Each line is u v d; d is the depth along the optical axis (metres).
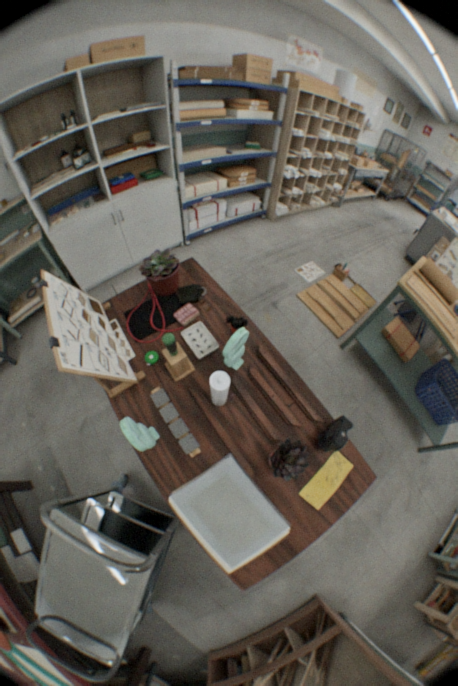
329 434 0.617
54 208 1.297
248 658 0.524
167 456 0.637
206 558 1.056
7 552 0.658
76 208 1.304
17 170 0.709
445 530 0.963
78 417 1.427
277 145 1.634
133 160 1.369
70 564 0.457
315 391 1.590
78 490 1.190
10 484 0.920
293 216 2.635
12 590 0.323
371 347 1.524
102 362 0.592
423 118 1.842
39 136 0.751
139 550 0.724
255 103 1.173
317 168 2.097
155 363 0.771
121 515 0.791
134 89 0.849
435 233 1.819
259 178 2.120
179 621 0.778
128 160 1.375
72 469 1.252
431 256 1.641
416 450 1.360
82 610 0.351
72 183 1.292
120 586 0.449
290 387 0.729
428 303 0.912
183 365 0.696
